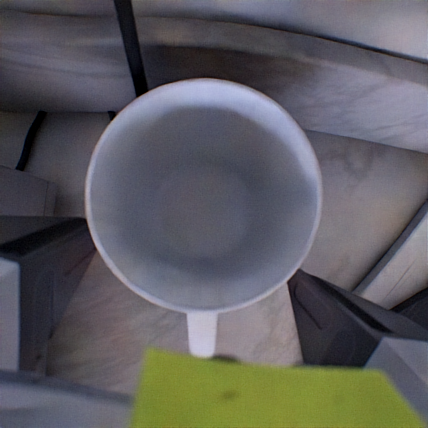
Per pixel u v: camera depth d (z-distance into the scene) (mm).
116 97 150
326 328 73
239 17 103
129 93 145
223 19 106
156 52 106
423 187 188
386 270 163
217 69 119
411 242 167
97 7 98
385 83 109
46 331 56
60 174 167
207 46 102
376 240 180
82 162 170
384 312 74
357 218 180
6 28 94
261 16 102
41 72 118
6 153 165
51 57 106
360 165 185
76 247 69
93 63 113
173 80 131
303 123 172
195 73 123
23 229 57
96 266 163
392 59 108
